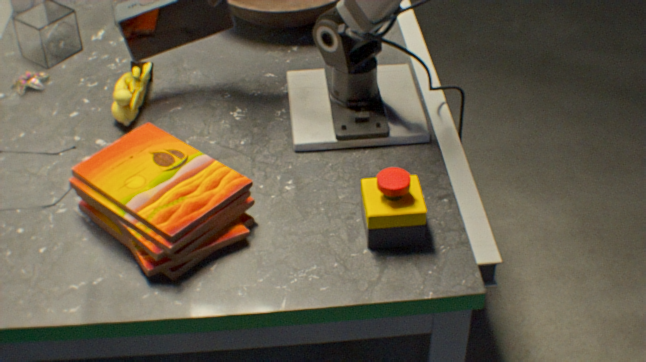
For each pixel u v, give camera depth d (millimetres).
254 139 1185
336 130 1156
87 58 1369
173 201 991
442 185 1102
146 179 1024
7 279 976
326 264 993
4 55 1387
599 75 2614
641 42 2778
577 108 2471
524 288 1913
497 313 1856
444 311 966
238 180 1021
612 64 2666
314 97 1238
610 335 1795
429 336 1020
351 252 1008
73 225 1050
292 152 1161
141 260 974
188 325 939
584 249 2007
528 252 2004
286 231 1038
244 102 1257
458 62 2675
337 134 1149
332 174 1122
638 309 1851
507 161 2278
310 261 997
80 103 1265
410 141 1168
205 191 1005
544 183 2203
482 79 2597
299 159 1148
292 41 1395
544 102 2497
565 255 1993
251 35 1414
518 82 2582
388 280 971
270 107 1246
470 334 1811
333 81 1195
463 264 989
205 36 1224
